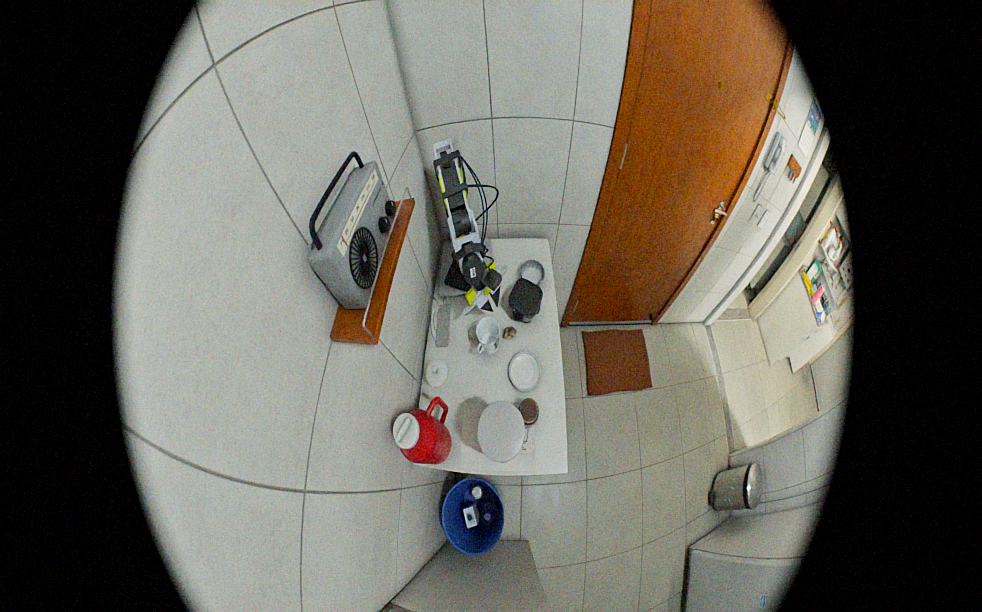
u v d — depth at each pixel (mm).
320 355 316
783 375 877
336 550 270
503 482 1234
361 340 331
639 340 1486
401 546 524
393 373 593
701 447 1032
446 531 817
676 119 486
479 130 687
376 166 354
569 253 1091
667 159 613
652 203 782
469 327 856
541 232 1012
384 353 548
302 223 266
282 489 193
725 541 495
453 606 439
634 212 842
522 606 446
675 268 1042
